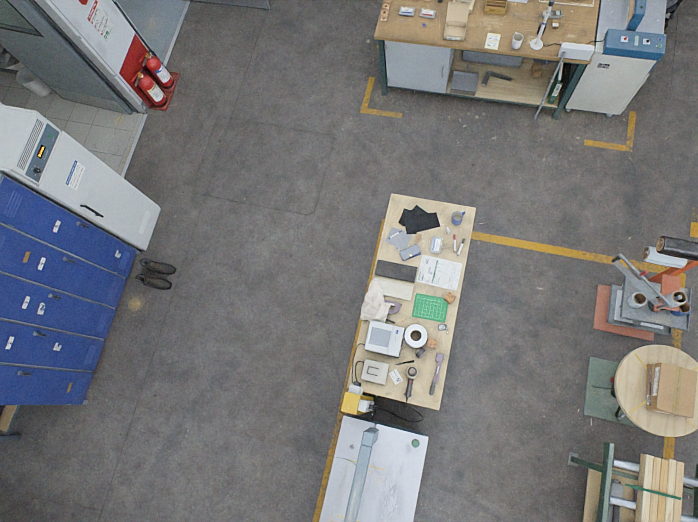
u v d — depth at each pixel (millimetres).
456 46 4202
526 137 4858
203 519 4239
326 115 5189
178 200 5117
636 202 4555
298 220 4899
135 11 5883
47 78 5218
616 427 4063
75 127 5522
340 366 4459
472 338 4392
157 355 4687
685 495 3875
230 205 5031
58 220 3824
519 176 4756
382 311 3582
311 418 4365
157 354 4690
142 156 5315
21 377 3766
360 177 4948
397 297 3644
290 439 4336
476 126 4954
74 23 4244
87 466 4477
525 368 4271
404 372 3507
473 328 4415
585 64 4093
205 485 4314
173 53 5646
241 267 4832
